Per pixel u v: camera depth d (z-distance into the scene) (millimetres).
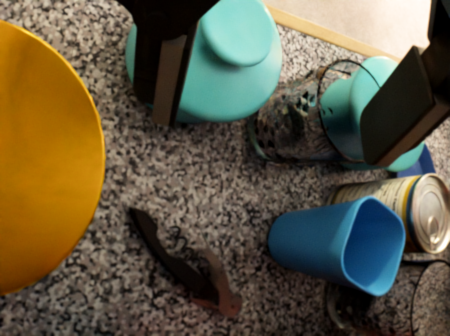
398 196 283
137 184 255
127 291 217
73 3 281
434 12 95
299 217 278
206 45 243
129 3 81
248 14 255
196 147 294
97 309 201
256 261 279
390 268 236
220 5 244
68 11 277
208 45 231
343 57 441
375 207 255
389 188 299
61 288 195
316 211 269
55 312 186
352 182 373
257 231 292
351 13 2034
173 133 288
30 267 76
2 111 88
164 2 74
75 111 100
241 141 320
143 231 231
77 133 97
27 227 80
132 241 235
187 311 232
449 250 421
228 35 239
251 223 292
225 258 267
